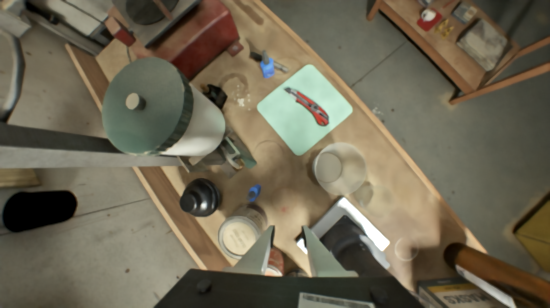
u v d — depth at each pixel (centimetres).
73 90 40.8
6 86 26.8
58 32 45.9
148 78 14.4
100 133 40.2
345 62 138.1
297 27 144.3
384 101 132.9
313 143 46.8
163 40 41.3
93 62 54.5
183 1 37.7
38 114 29.1
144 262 29.1
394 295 5.7
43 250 18.9
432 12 104.2
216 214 48.4
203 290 6.1
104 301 20.7
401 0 115.0
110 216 29.5
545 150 116.9
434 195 43.1
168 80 14.2
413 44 133.5
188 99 14.5
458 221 41.8
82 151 12.5
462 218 120.5
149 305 24.9
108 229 27.6
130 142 14.2
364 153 45.7
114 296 22.0
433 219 42.6
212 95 43.6
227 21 42.6
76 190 27.1
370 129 46.0
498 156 120.7
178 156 25.8
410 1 114.3
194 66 48.0
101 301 20.4
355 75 136.6
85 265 21.6
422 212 43.0
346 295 5.9
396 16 117.9
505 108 122.4
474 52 103.1
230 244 35.7
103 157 14.6
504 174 119.2
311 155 47.1
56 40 46.7
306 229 15.8
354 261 30.0
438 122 127.4
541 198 114.9
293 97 47.4
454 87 127.8
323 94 47.5
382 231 43.8
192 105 15.4
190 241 40.7
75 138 12.6
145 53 41.6
